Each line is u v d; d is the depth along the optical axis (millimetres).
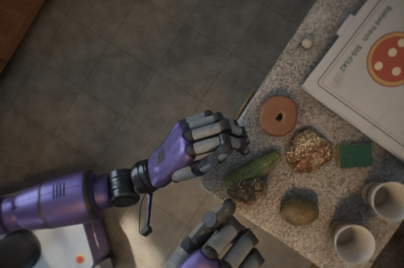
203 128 789
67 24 1927
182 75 1861
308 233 906
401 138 842
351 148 873
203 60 1850
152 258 1876
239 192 838
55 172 1932
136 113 1886
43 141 1940
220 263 572
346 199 897
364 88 851
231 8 1835
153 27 1878
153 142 1876
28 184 1948
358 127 866
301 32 909
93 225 1715
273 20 1813
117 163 1897
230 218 635
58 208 855
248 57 1826
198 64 1852
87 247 1622
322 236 903
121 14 1896
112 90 1900
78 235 1627
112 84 1900
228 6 1837
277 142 915
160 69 1873
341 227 814
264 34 1818
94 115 1910
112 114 1900
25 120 1951
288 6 1805
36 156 1944
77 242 1627
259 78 1820
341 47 856
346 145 875
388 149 861
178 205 1862
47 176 1937
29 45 1949
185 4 1860
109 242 1900
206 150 767
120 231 1894
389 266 1755
